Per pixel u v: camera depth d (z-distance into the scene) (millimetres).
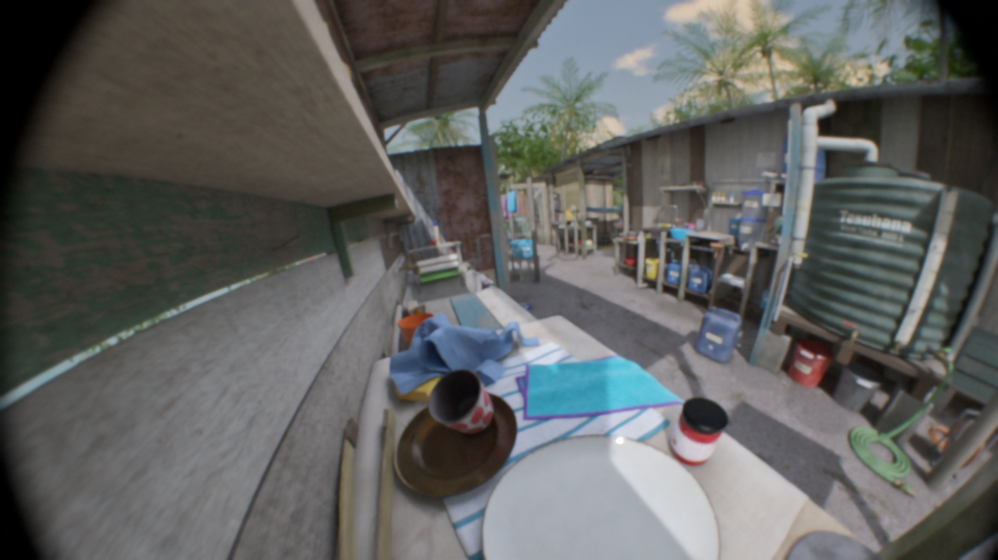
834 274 962
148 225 86
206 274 148
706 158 2474
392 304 1216
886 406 705
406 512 264
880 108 665
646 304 2964
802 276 1265
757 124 1727
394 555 212
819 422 946
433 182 2222
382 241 1221
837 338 967
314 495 234
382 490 268
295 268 329
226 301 173
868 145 602
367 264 834
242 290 200
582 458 316
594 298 3318
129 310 73
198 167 107
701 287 2631
